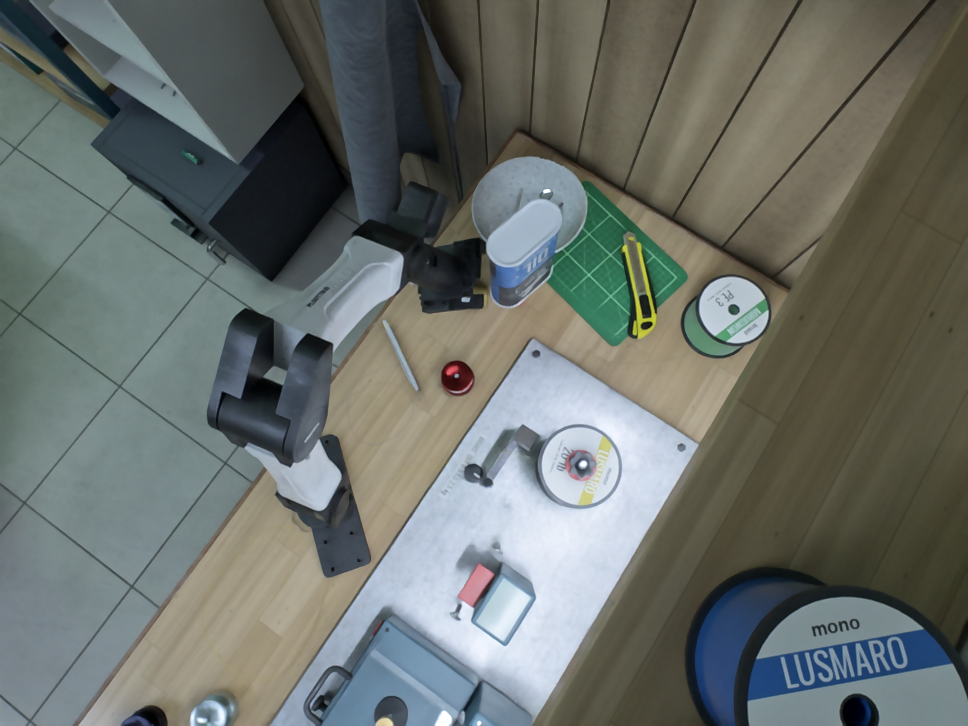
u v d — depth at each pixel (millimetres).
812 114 699
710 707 344
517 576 846
